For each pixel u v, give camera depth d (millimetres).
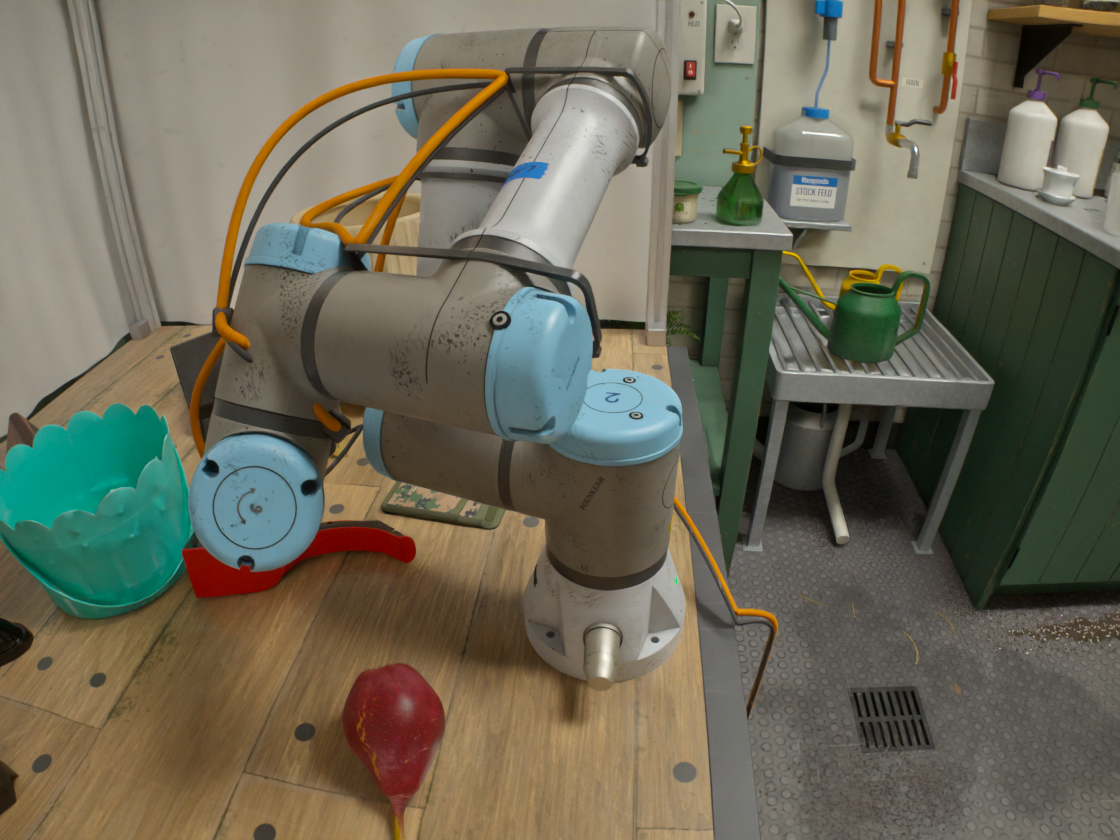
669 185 850
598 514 395
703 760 393
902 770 1024
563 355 247
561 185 298
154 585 510
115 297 1017
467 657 475
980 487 1387
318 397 293
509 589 537
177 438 748
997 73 1349
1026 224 1196
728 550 1410
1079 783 933
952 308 1570
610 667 407
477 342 242
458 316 248
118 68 857
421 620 507
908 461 1829
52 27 763
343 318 264
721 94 1264
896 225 1580
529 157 310
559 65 347
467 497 443
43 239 806
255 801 360
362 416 787
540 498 407
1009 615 1318
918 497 1731
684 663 465
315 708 430
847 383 1317
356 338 260
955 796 958
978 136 1422
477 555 574
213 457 259
